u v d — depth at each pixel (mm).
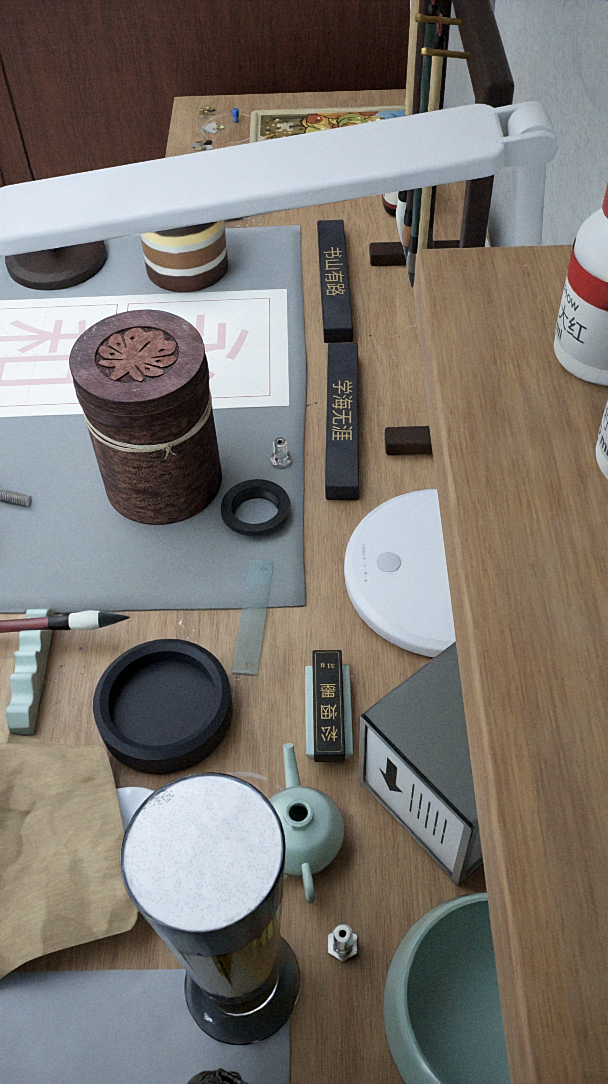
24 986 580
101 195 500
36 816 624
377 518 776
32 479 836
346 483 801
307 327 956
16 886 602
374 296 983
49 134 1675
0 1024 568
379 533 766
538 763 222
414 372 910
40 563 779
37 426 877
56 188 513
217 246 973
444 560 747
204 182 490
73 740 682
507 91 574
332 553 779
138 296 990
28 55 1570
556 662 238
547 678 236
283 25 1523
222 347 936
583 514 267
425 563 745
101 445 744
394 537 763
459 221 1060
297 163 485
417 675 598
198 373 713
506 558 259
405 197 911
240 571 768
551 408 294
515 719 229
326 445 830
